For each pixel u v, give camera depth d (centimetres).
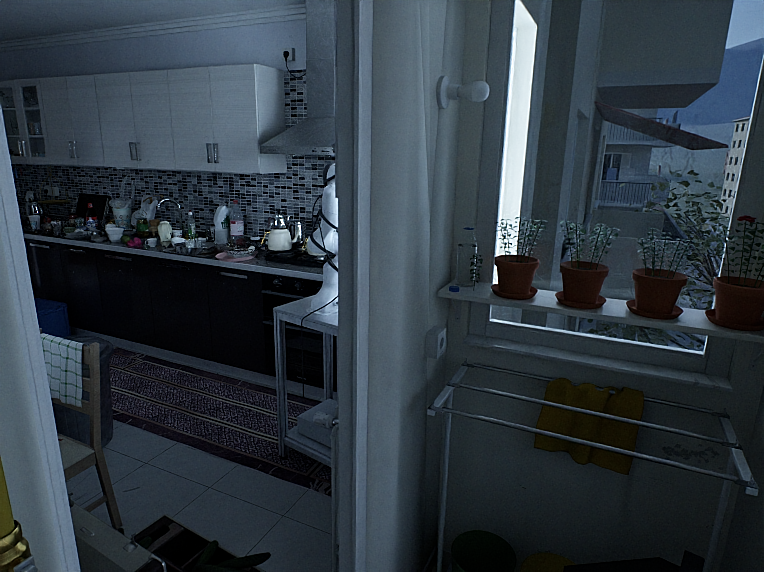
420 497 178.5
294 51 353.4
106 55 431.9
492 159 165.1
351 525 156.5
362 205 130.6
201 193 421.5
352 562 158.6
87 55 441.6
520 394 176.5
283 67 361.0
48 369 214.1
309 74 331.5
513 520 189.2
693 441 155.6
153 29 398.0
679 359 154.7
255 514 233.5
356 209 129.2
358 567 160.2
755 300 127.0
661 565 125.7
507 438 182.5
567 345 168.5
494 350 176.9
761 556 127.8
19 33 443.5
